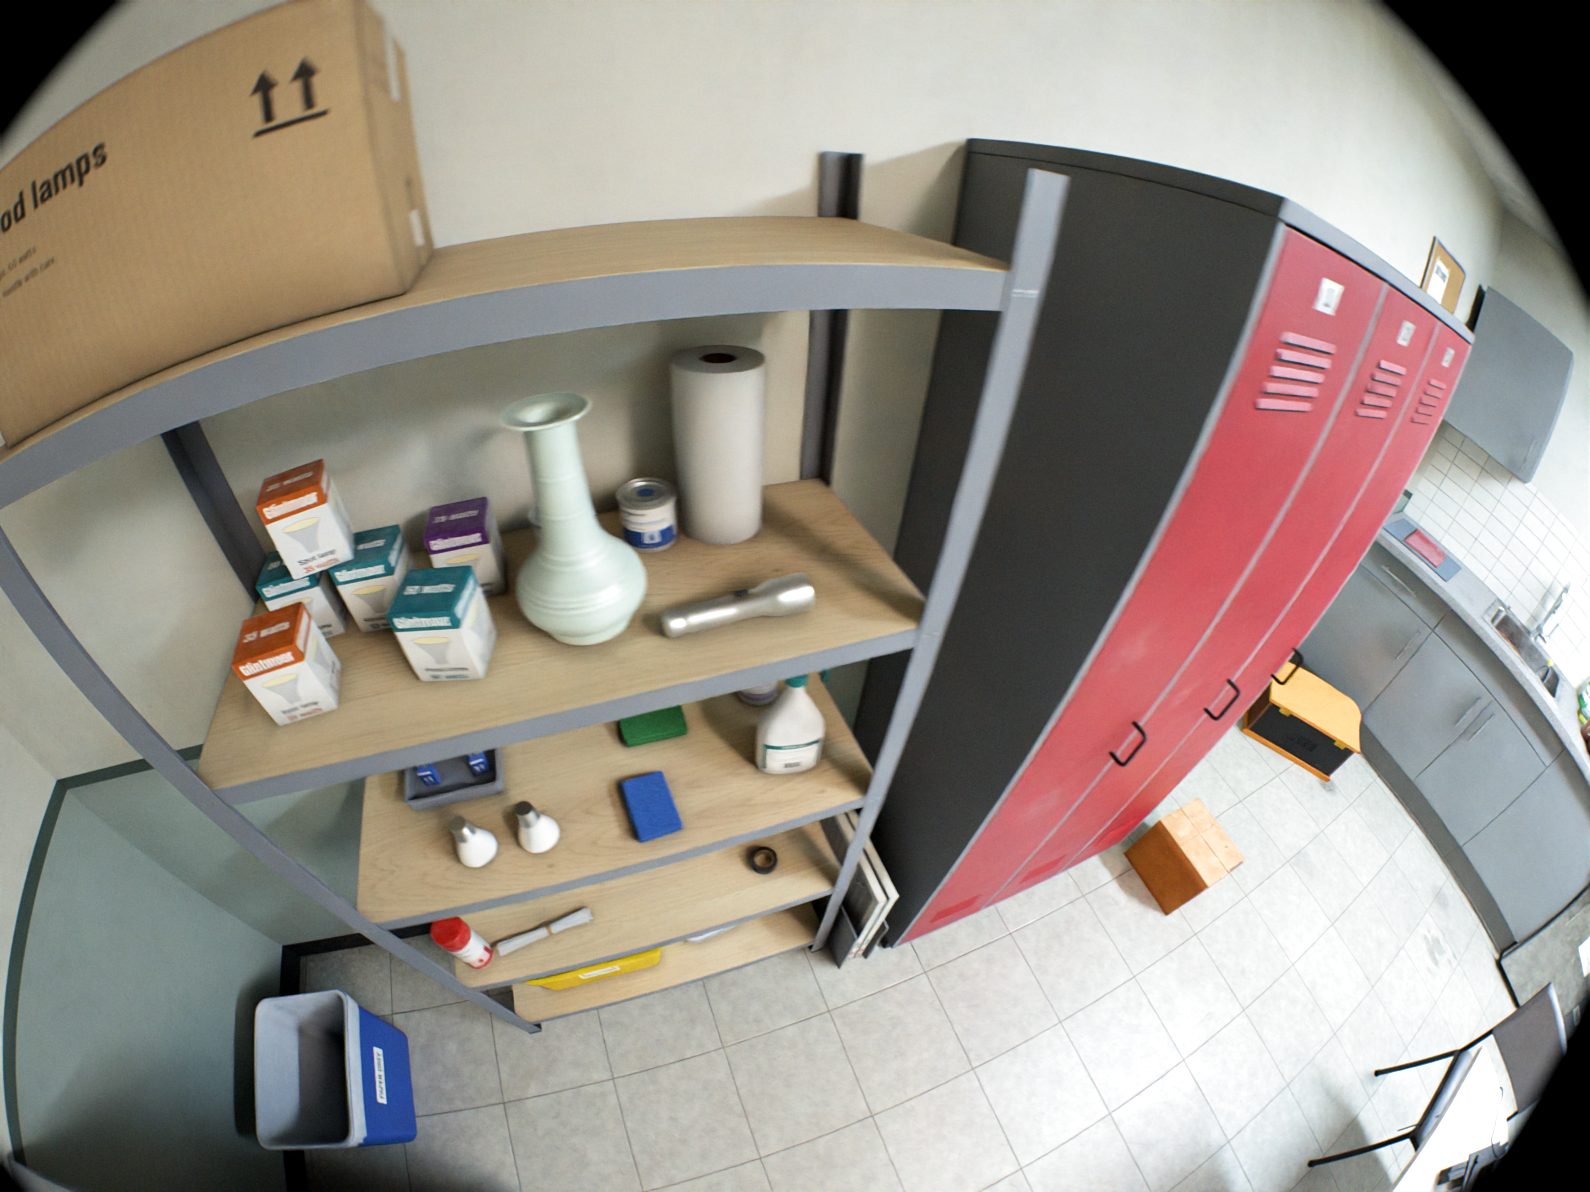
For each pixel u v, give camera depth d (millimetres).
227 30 144
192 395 257
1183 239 391
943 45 490
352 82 208
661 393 728
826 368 766
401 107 324
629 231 483
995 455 503
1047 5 455
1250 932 1515
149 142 166
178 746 811
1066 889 1689
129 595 611
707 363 616
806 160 568
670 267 322
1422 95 465
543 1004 1343
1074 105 566
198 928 1051
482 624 589
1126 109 576
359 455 640
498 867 818
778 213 607
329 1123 1061
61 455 231
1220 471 493
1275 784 1926
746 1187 1130
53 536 501
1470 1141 372
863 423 857
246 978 1163
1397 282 372
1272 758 2019
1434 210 761
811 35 461
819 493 856
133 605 623
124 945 787
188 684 745
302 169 231
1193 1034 1315
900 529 1030
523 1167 1129
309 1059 1117
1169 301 431
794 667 626
